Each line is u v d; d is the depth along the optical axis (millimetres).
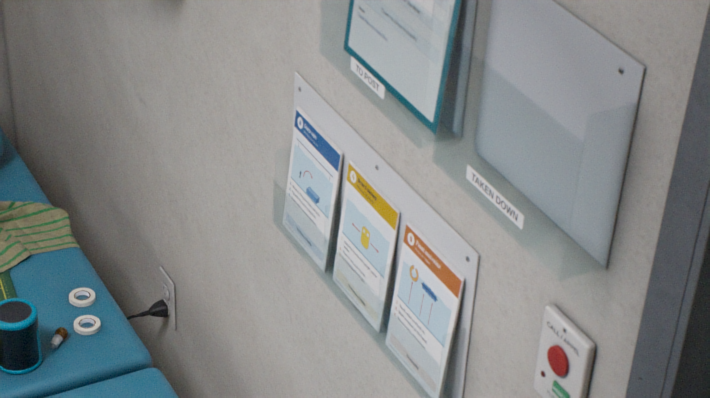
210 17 2558
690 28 1469
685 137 1494
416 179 2039
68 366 2728
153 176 3054
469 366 2040
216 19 2536
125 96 3086
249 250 2672
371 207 2160
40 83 3658
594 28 1602
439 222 2004
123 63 3043
